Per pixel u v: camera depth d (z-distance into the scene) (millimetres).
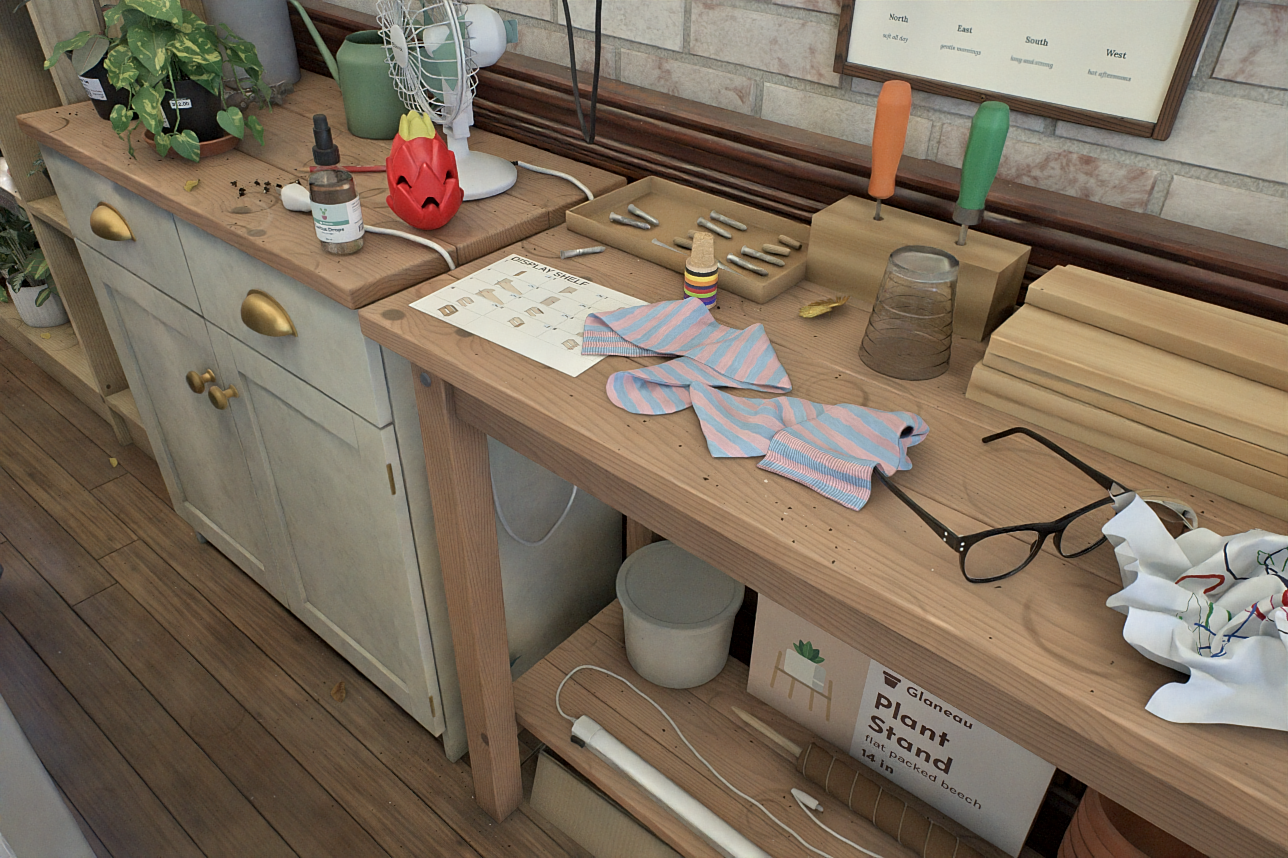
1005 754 1053
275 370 1175
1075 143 864
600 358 833
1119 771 596
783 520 661
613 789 1185
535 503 1335
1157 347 731
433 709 1342
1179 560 602
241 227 1051
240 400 1300
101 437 2112
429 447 992
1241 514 672
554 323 883
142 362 1534
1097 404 719
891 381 810
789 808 1167
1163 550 603
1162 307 751
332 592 1426
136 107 1127
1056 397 734
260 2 1399
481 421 921
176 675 1576
